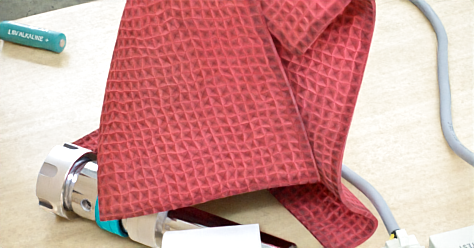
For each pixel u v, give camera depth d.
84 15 0.831
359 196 0.665
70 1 2.480
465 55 0.760
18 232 0.664
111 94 0.597
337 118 0.566
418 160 0.685
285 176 0.589
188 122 0.585
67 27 0.821
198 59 0.564
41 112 0.748
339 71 0.559
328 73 0.561
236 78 0.564
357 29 0.551
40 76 0.779
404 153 0.691
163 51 0.569
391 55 0.766
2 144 0.726
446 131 0.692
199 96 0.576
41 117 0.744
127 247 0.648
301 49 0.534
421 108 0.722
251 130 0.580
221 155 0.590
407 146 0.695
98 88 0.763
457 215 0.648
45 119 0.742
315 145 0.581
